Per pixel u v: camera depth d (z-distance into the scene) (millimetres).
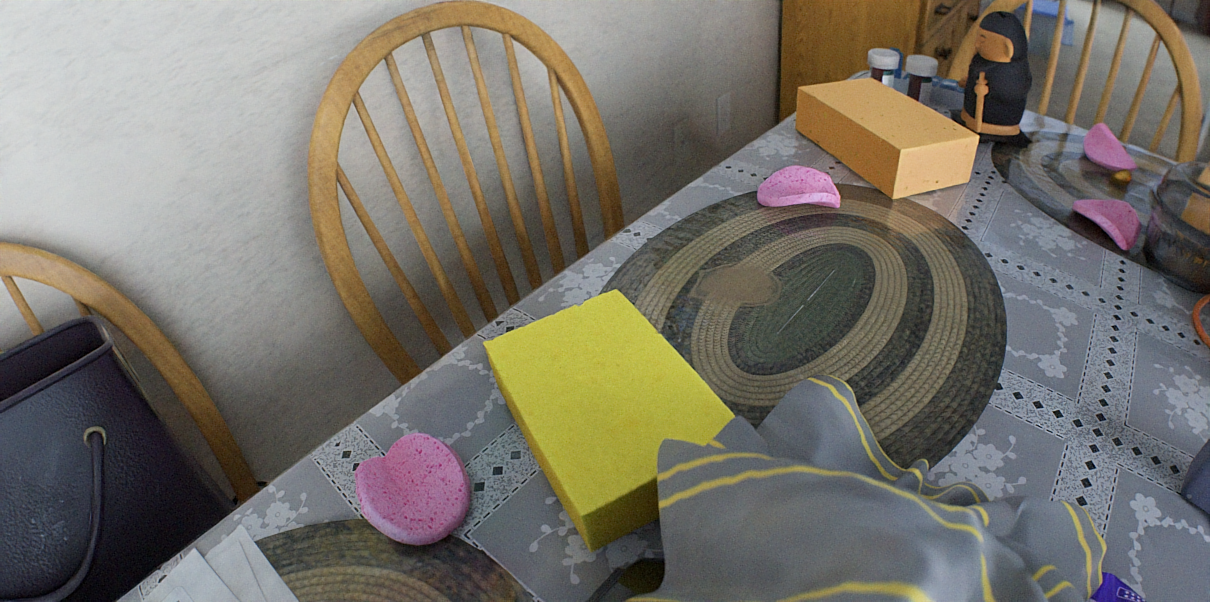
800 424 335
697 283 488
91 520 372
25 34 420
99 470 380
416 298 746
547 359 375
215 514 483
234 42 620
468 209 1041
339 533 339
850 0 1506
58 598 343
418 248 983
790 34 1692
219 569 317
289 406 876
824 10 1575
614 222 934
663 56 1323
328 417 947
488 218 798
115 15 493
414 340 1048
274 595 306
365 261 906
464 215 1039
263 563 323
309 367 885
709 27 1427
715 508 228
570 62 797
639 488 299
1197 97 631
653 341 377
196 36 579
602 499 294
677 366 358
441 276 769
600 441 322
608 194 911
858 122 576
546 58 771
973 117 638
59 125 487
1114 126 2312
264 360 815
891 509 179
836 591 153
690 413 330
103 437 394
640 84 1295
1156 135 707
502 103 1010
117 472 404
